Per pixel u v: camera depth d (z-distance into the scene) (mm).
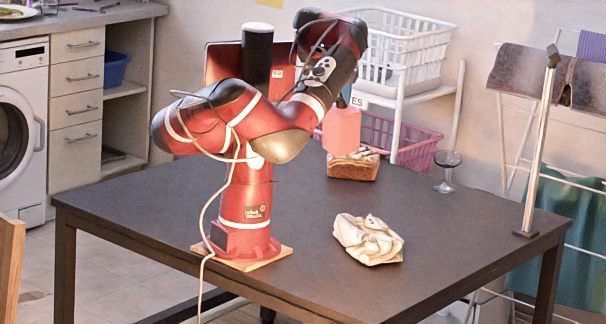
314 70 2943
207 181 3816
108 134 5849
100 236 3498
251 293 3182
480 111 4581
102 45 5259
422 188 3921
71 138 5263
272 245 3279
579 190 4073
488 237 3562
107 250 5117
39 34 4919
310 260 3294
